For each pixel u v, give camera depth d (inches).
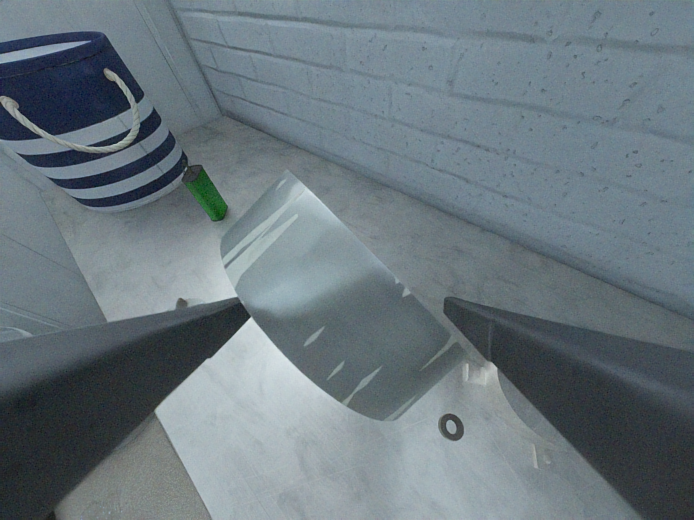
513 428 12.71
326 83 23.54
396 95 19.72
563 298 17.45
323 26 19.97
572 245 18.33
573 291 17.73
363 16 17.50
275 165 30.73
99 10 27.97
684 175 12.45
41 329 38.60
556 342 2.05
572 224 17.39
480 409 13.67
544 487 11.61
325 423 13.69
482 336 3.05
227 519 11.58
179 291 19.79
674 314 16.28
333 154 29.88
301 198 3.51
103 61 20.72
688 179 12.45
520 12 12.50
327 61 21.87
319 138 29.64
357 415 13.84
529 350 2.30
